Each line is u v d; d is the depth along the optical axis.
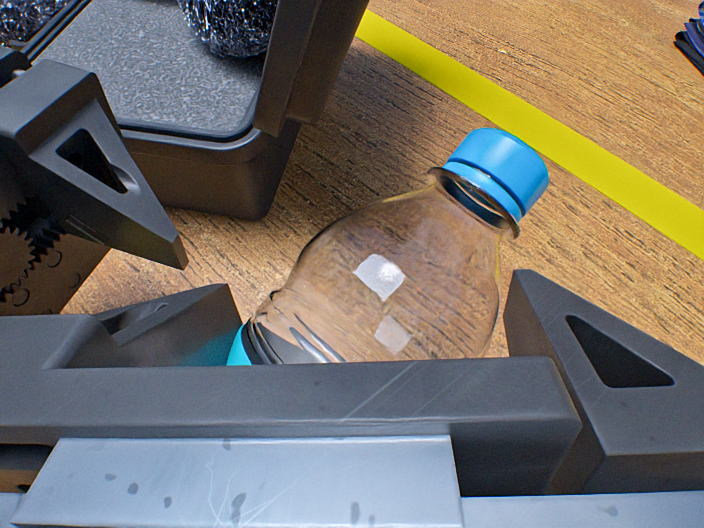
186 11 0.177
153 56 0.190
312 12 0.102
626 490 0.062
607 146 0.257
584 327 0.076
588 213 0.231
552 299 0.081
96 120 0.113
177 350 0.071
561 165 0.249
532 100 0.279
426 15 0.332
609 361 0.074
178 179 0.197
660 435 0.056
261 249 0.218
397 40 0.314
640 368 0.068
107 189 0.109
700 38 0.307
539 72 0.295
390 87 0.286
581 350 0.070
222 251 0.218
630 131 0.264
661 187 0.240
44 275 0.129
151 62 0.188
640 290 0.206
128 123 0.162
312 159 0.251
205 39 0.181
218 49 0.181
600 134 0.263
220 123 0.167
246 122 0.162
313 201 0.235
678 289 0.206
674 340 0.193
